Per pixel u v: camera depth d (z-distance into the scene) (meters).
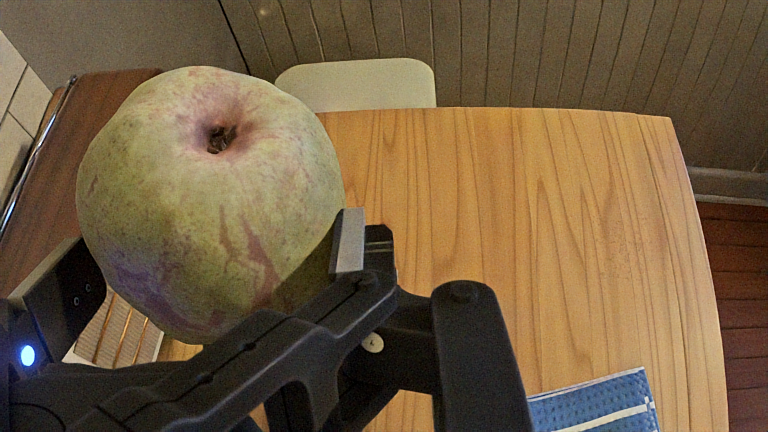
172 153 0.123
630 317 0.393
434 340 0.091
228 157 0.124
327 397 0.094
